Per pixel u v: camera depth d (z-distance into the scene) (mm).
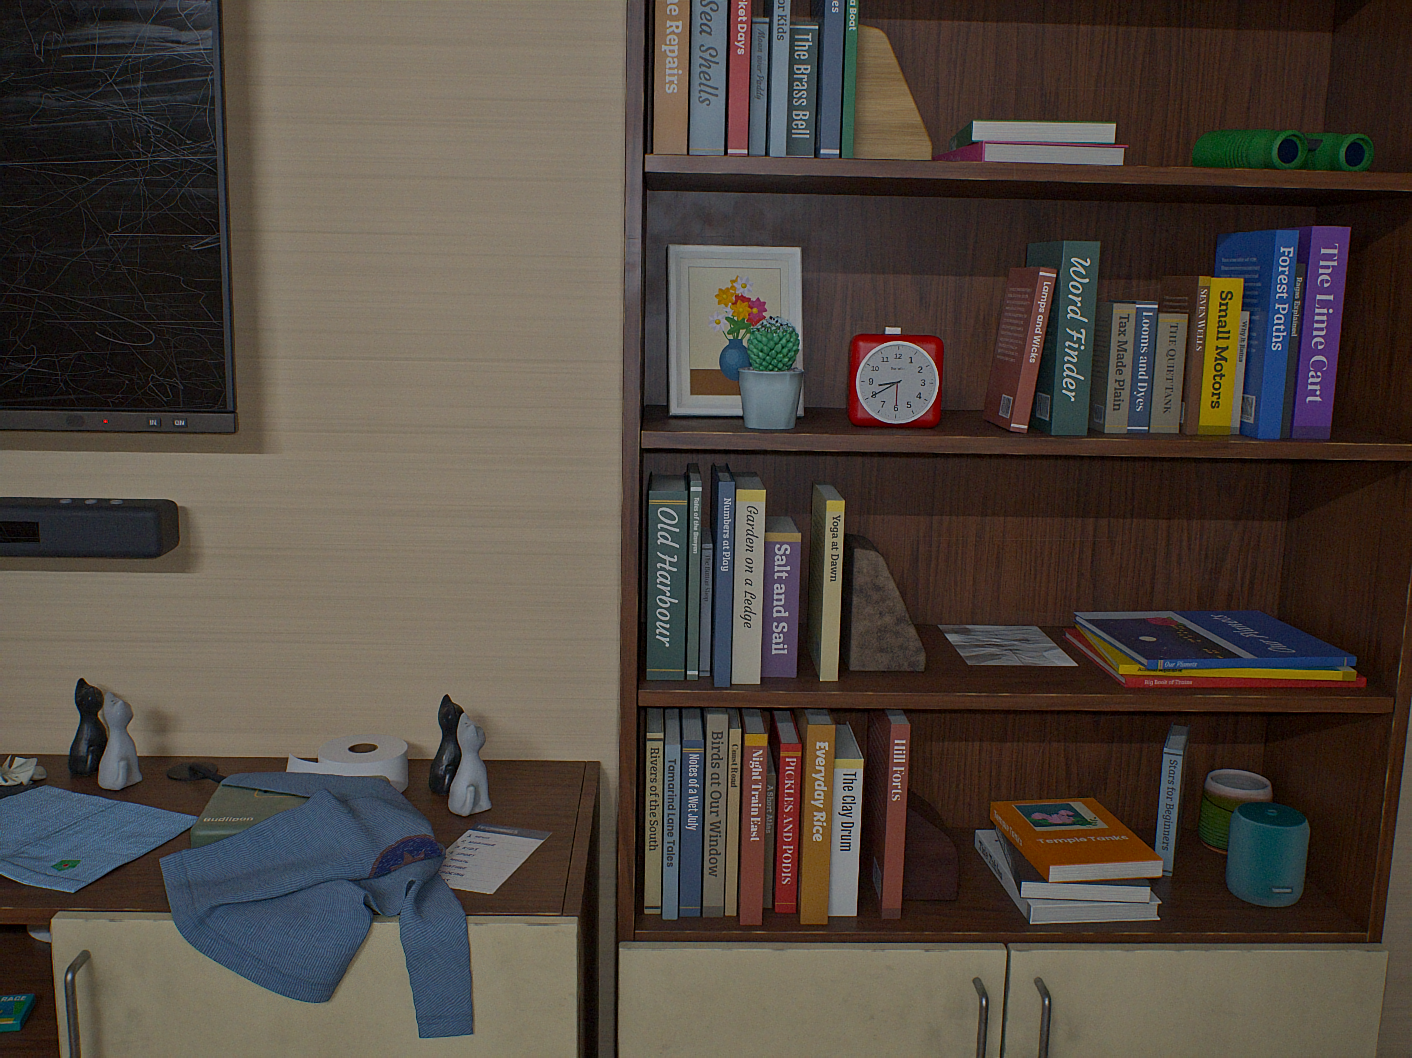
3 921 1314
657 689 1426
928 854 1545
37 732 1725
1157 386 1445
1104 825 1614
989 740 1751
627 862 1457
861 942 1481
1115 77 1607
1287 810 1583
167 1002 1312
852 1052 1483
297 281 1633
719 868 1496
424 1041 1326
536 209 1625
